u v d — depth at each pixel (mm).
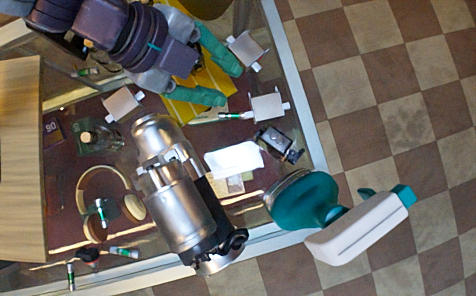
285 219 339
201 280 1404
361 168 1422
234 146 938
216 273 1405
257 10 1445
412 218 1414
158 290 1402
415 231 1412
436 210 1415
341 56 1439
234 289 1403
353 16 1446
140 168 357
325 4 1447
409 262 1407
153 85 272
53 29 195
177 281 1403
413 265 1407
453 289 1402
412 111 1431
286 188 377
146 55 241
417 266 1406
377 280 1404
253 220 1414
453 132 1428
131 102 446
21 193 455
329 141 1426
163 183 310
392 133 1427
